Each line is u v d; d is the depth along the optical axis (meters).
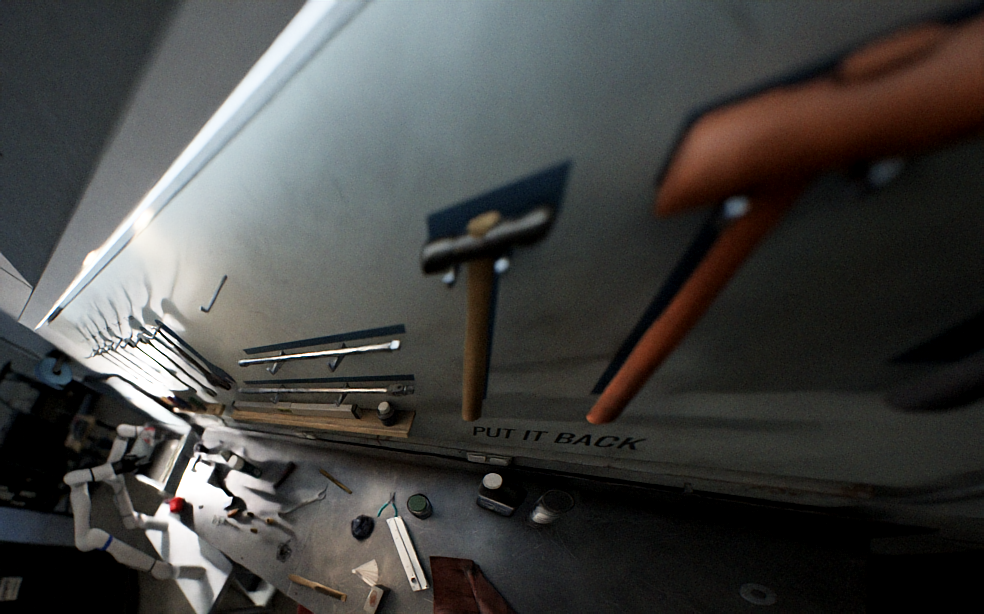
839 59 0.153
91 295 0.735
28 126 0.382
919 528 0.427
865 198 0.190
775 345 0.288
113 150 0.250
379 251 0.346
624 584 0.629
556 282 0.307
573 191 0.237
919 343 0.247
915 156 0.170
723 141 0.166
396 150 0.253
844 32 0.146
